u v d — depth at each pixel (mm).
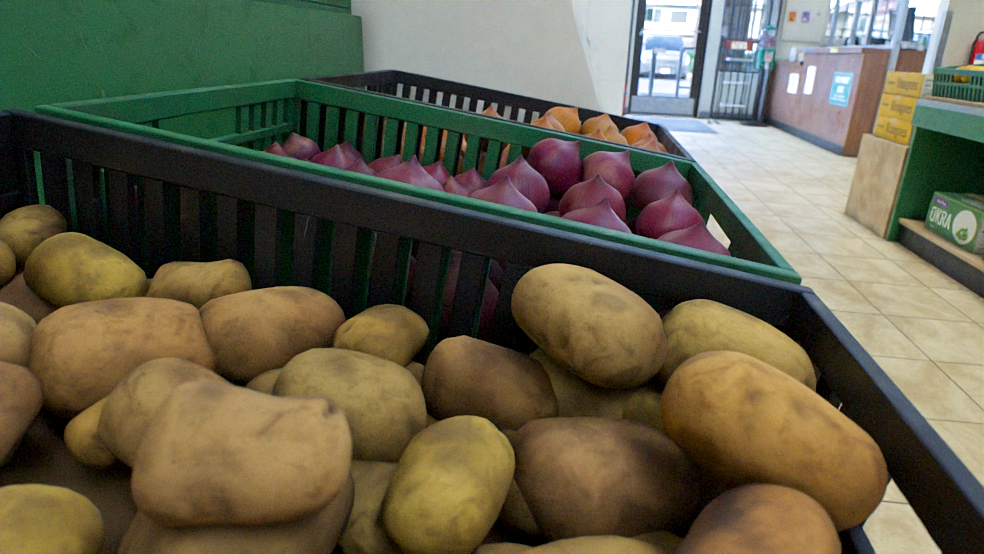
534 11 1109
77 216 426
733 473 216
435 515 209
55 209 390
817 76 5586
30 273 328
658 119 7119
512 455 251
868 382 238
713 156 4657
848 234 2681
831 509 196
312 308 331
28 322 280
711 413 214
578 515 244
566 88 1150
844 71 4968
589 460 254
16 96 453
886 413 221
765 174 4012
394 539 213
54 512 178
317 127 771
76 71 507
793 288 327
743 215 480
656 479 256
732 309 305
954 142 2401
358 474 252
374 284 373
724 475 228
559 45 1123
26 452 273
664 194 621
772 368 230
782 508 184
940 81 2278
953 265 2159
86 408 269
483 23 1132
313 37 948
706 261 355
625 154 665
